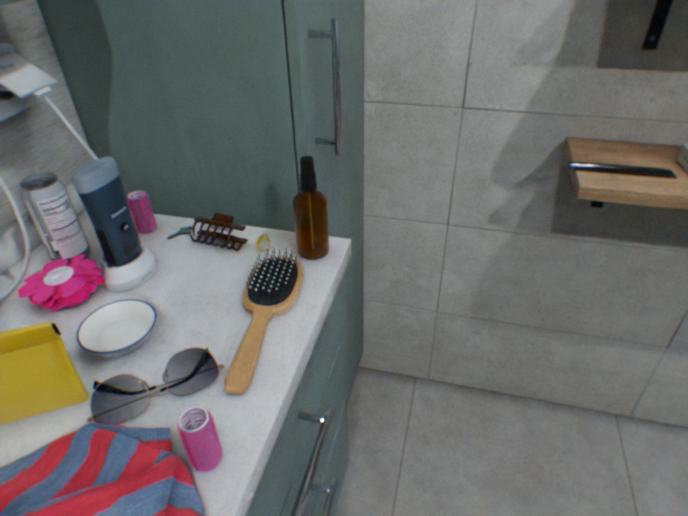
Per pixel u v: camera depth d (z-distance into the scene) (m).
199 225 0.790
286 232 0.768
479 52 0.982
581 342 1.347
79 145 0.826
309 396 0.673
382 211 1.261
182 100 0.745
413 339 1.505
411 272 1.355
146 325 0.603
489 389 1.550
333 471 0.938
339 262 0.702
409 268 1.349
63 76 0.775
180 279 0.680
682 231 1.091
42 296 0.610
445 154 1.126
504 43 0.961
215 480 0.445
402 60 1.029
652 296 1.207
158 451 0.451
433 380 1.592
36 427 0.494
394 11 0.978
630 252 1.153
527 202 1.145
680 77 0.919
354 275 1.261
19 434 0.488
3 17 0.665
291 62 0.669
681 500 1.263
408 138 1.127
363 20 0.987
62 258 0.686
